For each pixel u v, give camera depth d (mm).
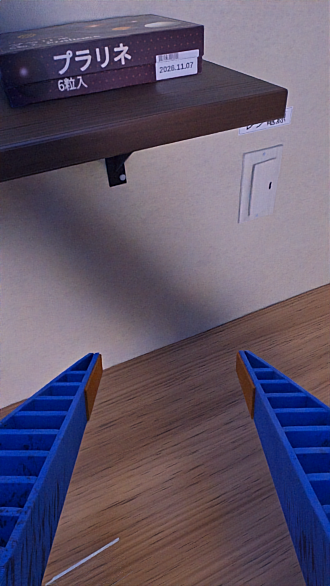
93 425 636
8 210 465
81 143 235
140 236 571
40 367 653
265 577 467
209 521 518
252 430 613
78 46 266
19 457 104
